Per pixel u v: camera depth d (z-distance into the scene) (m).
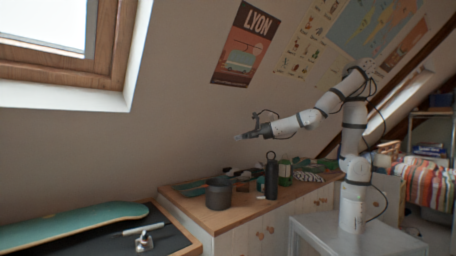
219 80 0.900
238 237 0.844
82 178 0.881
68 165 0.798
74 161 0.800
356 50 1.342
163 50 0.679
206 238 0.792
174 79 0.779
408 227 2.092
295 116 0.799
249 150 1.555
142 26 0.640
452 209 2.163
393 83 2.145
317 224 0.883
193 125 1.020
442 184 2.284
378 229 0.864
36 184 0.784
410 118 4.291
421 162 3.000
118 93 0.840
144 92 0.750
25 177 0.740
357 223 0.815
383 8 1.168
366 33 1.260
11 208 0.801
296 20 0.894
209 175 1.495
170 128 0.950
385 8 1.179
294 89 1.286
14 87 0.628
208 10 0.665
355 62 0.809
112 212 0.806
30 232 0.661
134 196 1.180
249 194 1.122
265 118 1.346
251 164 1.770
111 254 0.650
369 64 0.785
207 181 1.004
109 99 0.783
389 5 1.178
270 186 1.040
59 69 0.717
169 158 1.104
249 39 0.827
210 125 1.092
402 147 4.624
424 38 1.842
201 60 0.783
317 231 0.826
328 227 0.861
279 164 1.310
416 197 2.394
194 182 1.279
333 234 0.809
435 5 1.504
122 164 0.949
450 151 4.064
